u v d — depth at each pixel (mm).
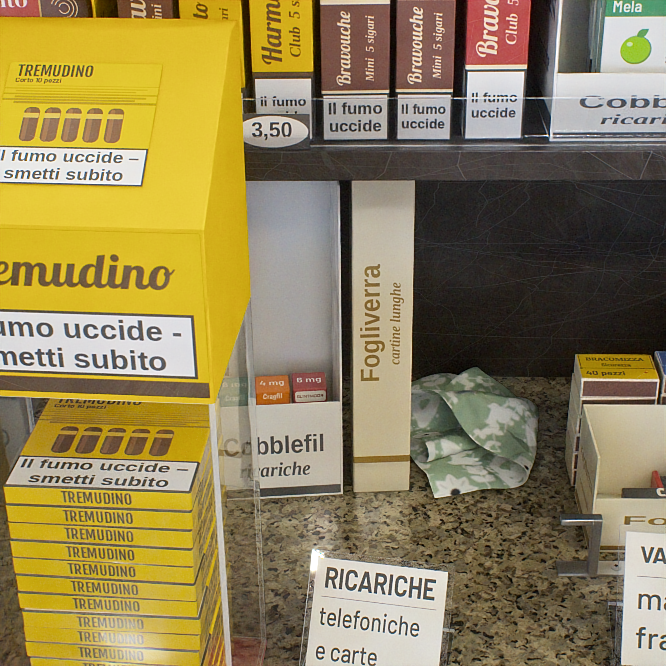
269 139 726
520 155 722
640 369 896
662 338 1048
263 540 878
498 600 820
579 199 993
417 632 748
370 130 735
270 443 899
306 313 930
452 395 957
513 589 830
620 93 719
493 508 907
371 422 898
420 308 1040
